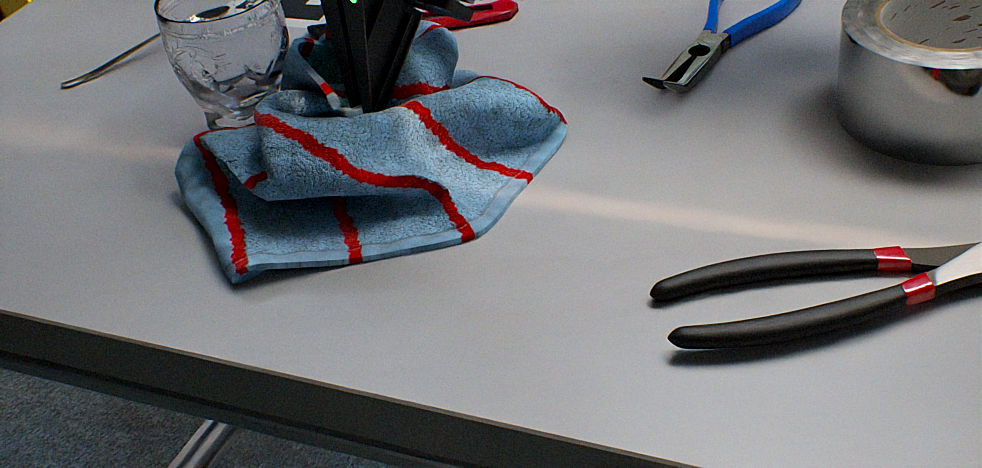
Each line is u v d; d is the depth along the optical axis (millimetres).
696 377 580
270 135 684
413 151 712
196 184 736
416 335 626
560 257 665
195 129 820
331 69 775
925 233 647
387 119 698
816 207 676
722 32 825
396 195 708
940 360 571
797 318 584
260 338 638
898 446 532
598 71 824
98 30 962
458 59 859
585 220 690
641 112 776
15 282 702
